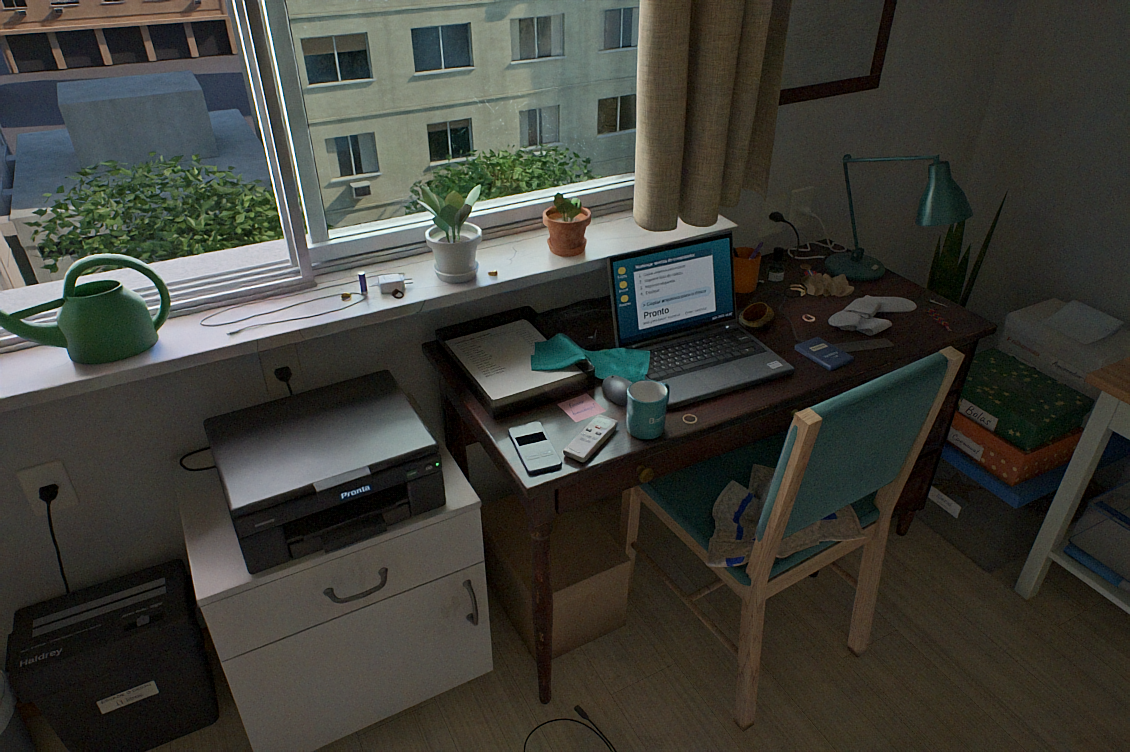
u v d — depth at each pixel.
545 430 1.657
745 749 1.877
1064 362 2.261
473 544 1.728
